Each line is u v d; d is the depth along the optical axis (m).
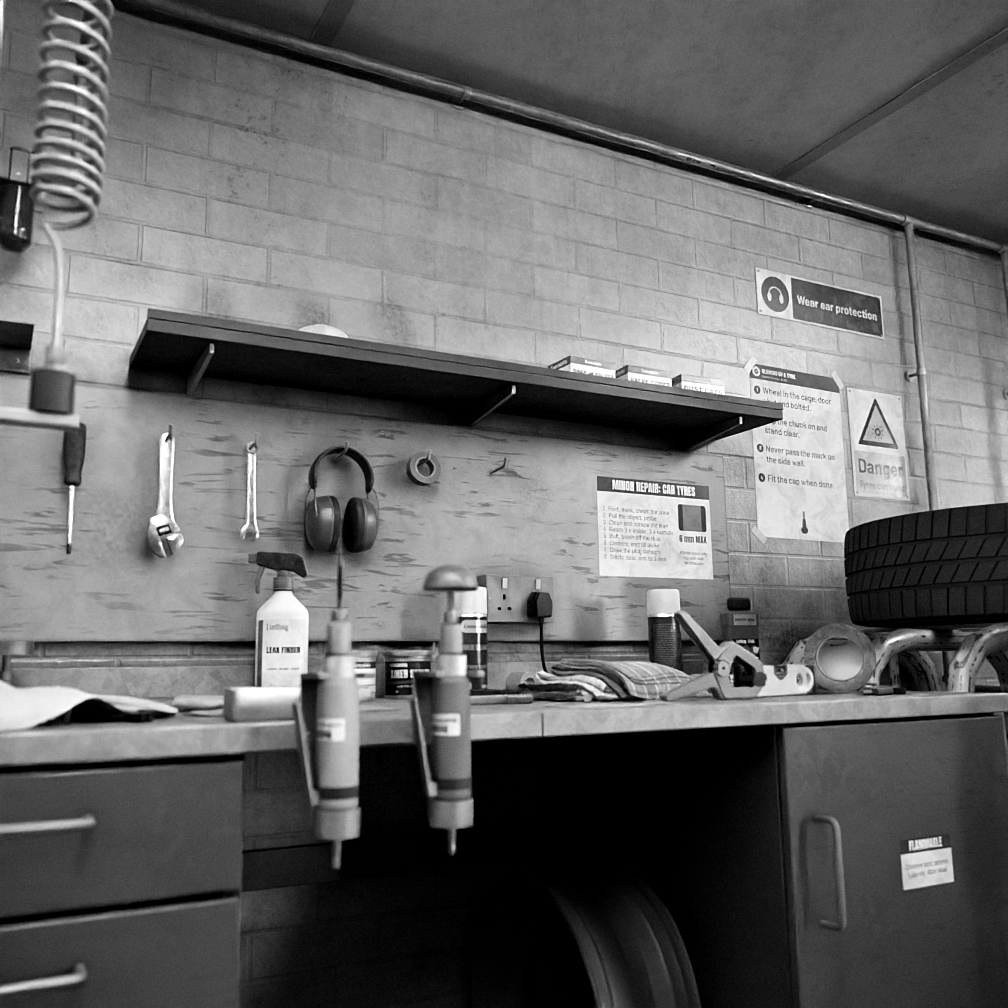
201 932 0.950
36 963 0.881
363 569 1.746
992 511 1.699
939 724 1.484
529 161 2.084
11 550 1.484
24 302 1.565
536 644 1.910
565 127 2.145
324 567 1.713
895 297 2.585
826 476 2.358
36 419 0.889
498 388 1.772
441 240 1.950
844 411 2.425
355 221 1.866
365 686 1.569
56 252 0.922
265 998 1.573
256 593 1.649
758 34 1.881
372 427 1.797
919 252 2.662
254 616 1.642
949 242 2.732
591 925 1.424
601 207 2.158
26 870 0.889
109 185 1.657
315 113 1.862
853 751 1.392
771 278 2.372
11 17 1.624
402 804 1.731
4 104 1.597
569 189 2.124
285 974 1.593
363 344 1.602
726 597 2.131
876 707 1.419
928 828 1.439
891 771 1.421
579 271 2.102
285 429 1.718
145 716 1.020
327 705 0.983
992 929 1.470
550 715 1.163
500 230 2.021
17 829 0.855
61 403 0.896
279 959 1.593
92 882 0.912
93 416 1.570
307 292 1.797
